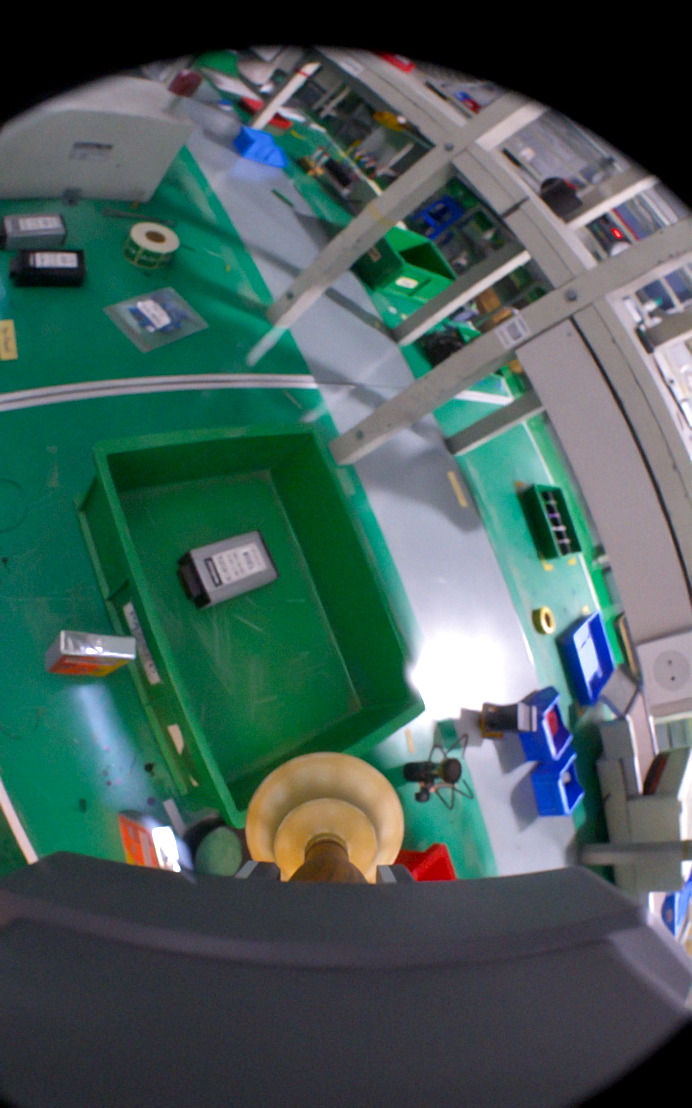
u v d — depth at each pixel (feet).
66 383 1.882
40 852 1.437
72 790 1.565
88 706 1.676
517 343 1.696
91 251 2.085
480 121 1.272
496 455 3.815
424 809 2.446
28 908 0.169
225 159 3.037
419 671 2.645
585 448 1.642
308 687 2.190
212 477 2.160
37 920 0.165
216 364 2.372
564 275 1.422
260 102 3.722
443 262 3.733
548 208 1.785
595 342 1.453
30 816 1.455
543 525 3.818
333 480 2.057
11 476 1.678
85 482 1.853
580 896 0.178
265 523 2.269
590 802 3.558
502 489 3.708
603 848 3.198
